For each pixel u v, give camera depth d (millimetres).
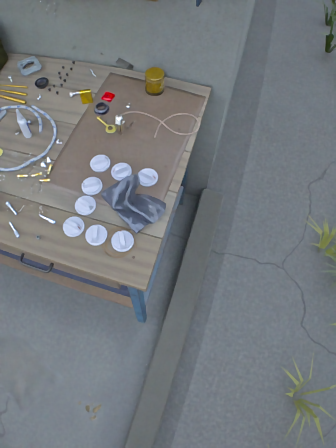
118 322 1674
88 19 1098
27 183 1053
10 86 1219
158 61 1201
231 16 956
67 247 973
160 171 1076
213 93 1267
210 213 1795
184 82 1235
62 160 1087
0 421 1445
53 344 1619
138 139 1124
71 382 1549
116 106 1180
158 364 1496
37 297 1709
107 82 1228
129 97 1197
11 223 991
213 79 1206
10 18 1145
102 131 1135
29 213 1012
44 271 1029
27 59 1264
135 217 987
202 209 1803
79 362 1590
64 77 1240
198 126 1147
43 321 1662
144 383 1468
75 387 1541
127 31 1112
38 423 1458
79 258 961
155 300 1722
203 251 1713
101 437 1449
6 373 1547
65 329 1651
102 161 1065
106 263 957
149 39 1122
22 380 1539
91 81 1231
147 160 1092
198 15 986
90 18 1092
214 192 1845
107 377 1566
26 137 1118
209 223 1773
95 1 1021
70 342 1627
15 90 1215
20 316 1667
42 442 1420
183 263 1686
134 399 1529
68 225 983
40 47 1266
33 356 1590
